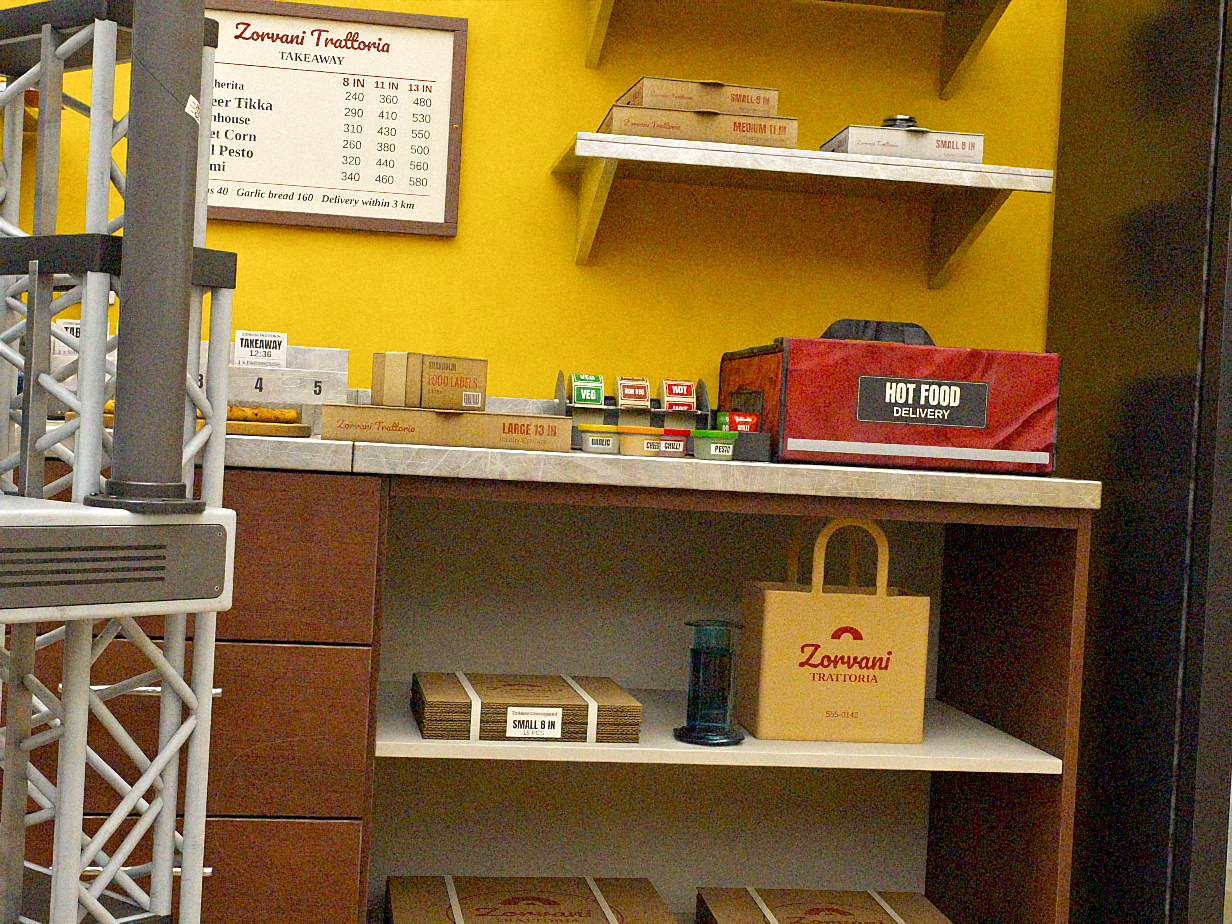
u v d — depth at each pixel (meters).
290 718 2.244
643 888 2.717
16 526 1.189
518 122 2.864
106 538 1.245
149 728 2.217
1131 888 2.556
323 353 2.733
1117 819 2.613
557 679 2.583
